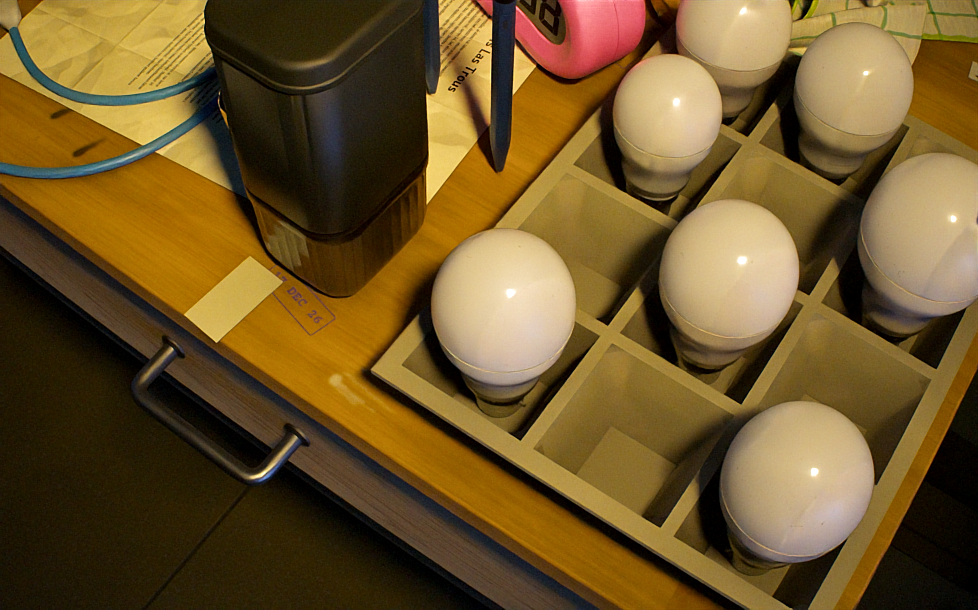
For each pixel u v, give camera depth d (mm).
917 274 437
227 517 1327
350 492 641
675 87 483
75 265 663
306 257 509
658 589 467
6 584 1270
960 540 1314
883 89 485
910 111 615
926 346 508
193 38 637
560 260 434
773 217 438
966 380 522
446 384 504
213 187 579
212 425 1392
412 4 424
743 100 556
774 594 461
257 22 410
